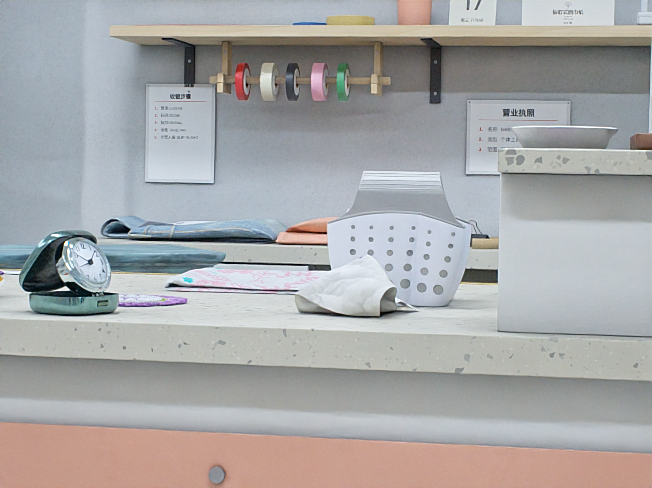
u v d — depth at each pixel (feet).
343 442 4.826
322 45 11.482
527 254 4.722
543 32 10.489
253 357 4.780
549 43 10.971
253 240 10.662
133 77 11.774
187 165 11.703
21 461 5.022
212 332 4.800
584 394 4.720
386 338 4.702
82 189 11.883
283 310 5.376
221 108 11.659
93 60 11.826
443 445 4.769
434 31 10.623
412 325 4.913
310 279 6.330
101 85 11.823
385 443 4.802
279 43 11.375
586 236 4.687
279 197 11.605
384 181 5.739
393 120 11.425
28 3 11.903
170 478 4.933
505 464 4.736
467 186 11.346
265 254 10.363
